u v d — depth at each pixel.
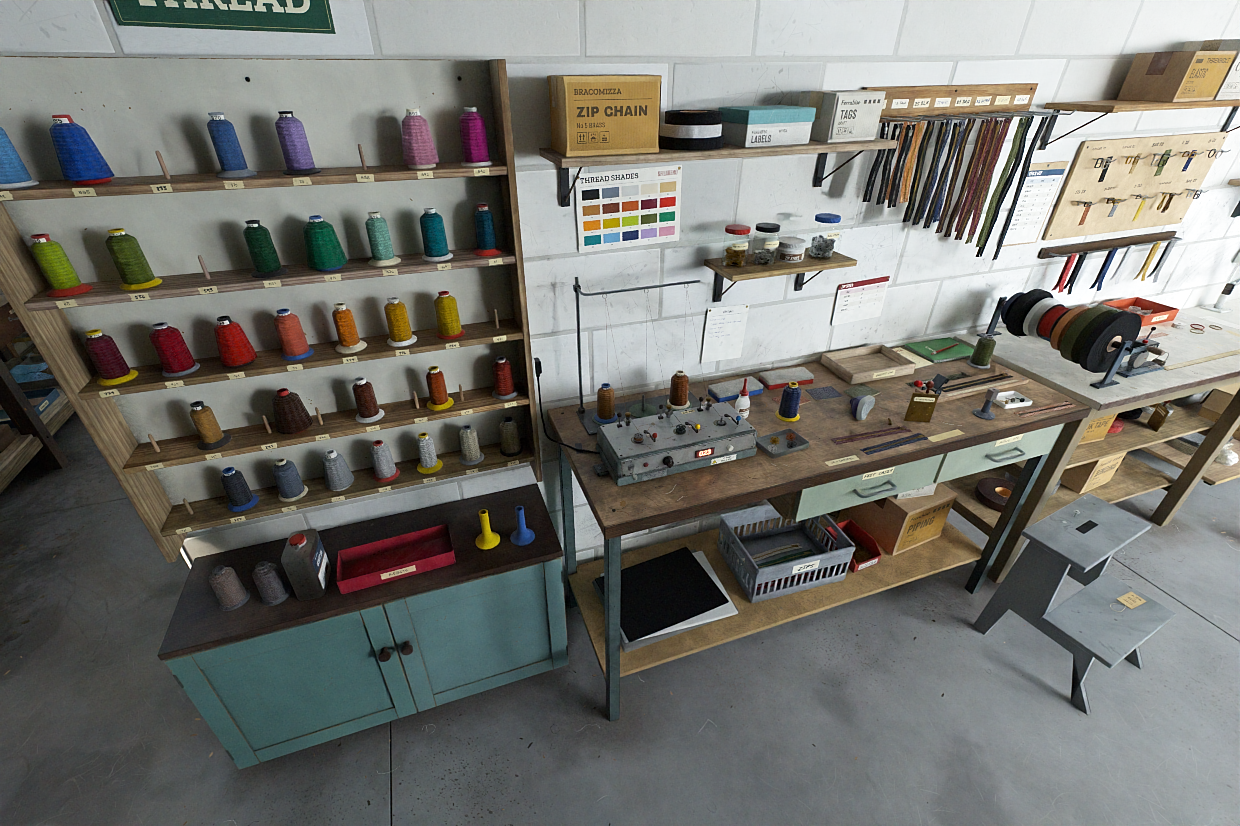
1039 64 1.707
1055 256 2.136
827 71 1.498
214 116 1.060
